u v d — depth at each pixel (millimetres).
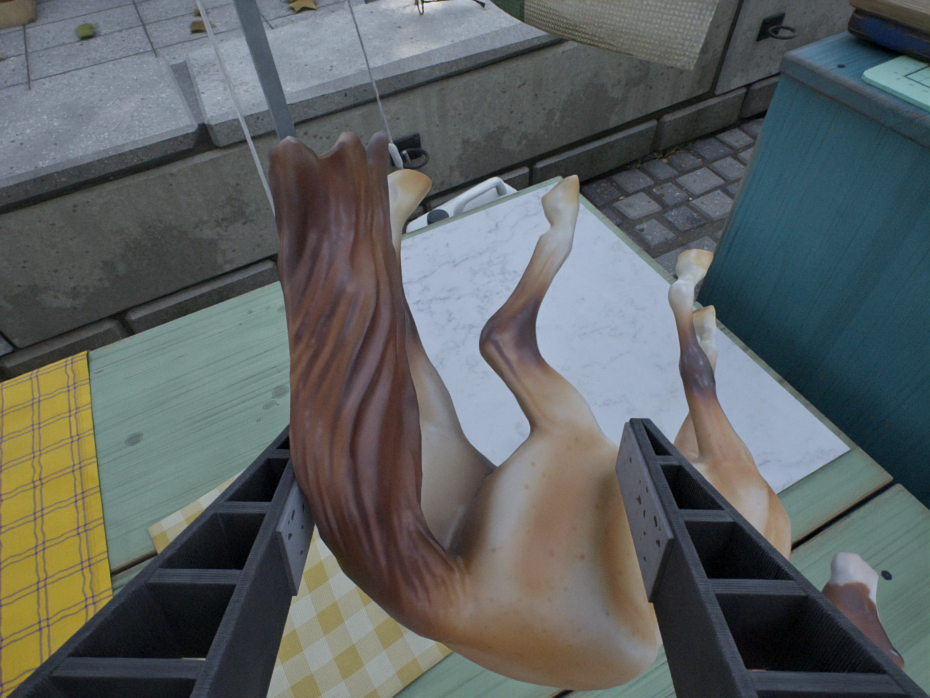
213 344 542
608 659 115
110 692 74
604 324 527
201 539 94
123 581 408
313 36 1327
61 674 72
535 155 1580
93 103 1190
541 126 1521
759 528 167
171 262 1293
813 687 71
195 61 1279
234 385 511
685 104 1737
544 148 1578
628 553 124
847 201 451
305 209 94
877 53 431
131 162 1106
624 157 1747
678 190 1701
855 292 476
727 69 1702
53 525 436
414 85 1275
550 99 1474
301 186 91
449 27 1317
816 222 482
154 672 72
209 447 472
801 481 426
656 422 461
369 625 380
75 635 76
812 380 553
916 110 382
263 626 89
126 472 462
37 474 464
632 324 525
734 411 463
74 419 496
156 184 1161
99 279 1242
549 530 116
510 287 563
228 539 100
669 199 1677
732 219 563
